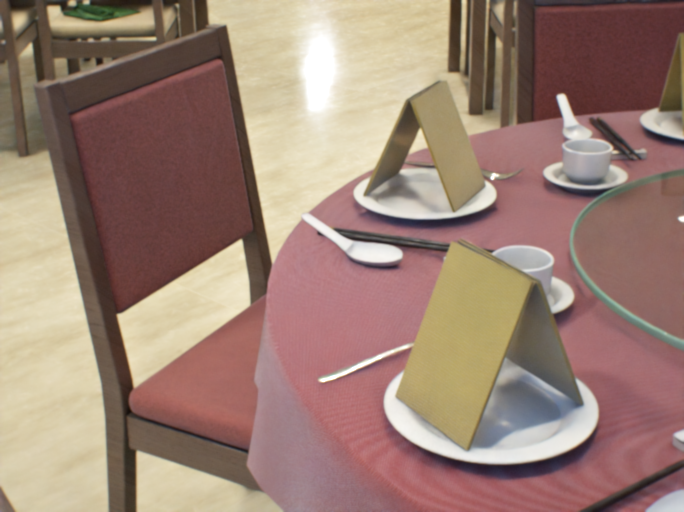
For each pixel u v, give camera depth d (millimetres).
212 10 6525
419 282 1344
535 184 1644
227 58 1900
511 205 1569
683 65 1780
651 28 2237
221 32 1884
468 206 1522
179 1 4312
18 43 4102
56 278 3169
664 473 959
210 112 1857
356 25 6100
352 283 1345
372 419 1068
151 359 2730
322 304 1294
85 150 1613
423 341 1049
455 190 1512
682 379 1127
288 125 4457
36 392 2597
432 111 1505
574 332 1222
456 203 1507
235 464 1646
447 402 1011
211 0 6795
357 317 1263
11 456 2360
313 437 1084
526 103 2266
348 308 1284
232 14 6414
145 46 4047
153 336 2839
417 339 1056
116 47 4047
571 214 1535
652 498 948
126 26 4052
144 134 1718
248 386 1702
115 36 4062
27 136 4378
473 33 4405
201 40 1838
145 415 1699
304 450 1114
